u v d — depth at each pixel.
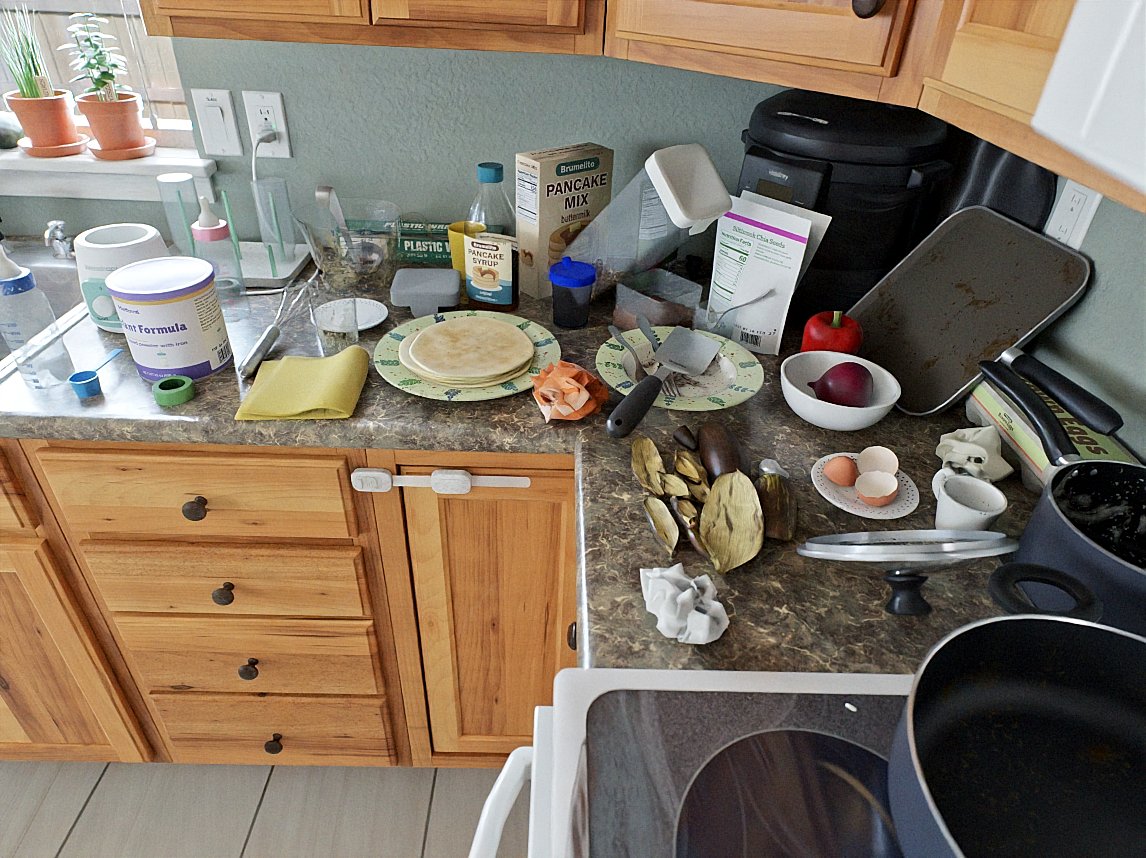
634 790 0.519
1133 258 0.821
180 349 0.949
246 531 1.007
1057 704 0.584
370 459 0.963
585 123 1.301
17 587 1.077
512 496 1.001
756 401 0.998
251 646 1.144
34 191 1.351
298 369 0.993
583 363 1.068
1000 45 0.552
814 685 0.598
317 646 1.145
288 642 1.139
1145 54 0.287
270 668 1.175
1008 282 0.971
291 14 0.921
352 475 0.964
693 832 0.496
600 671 0.601
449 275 1.232
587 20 0.943
